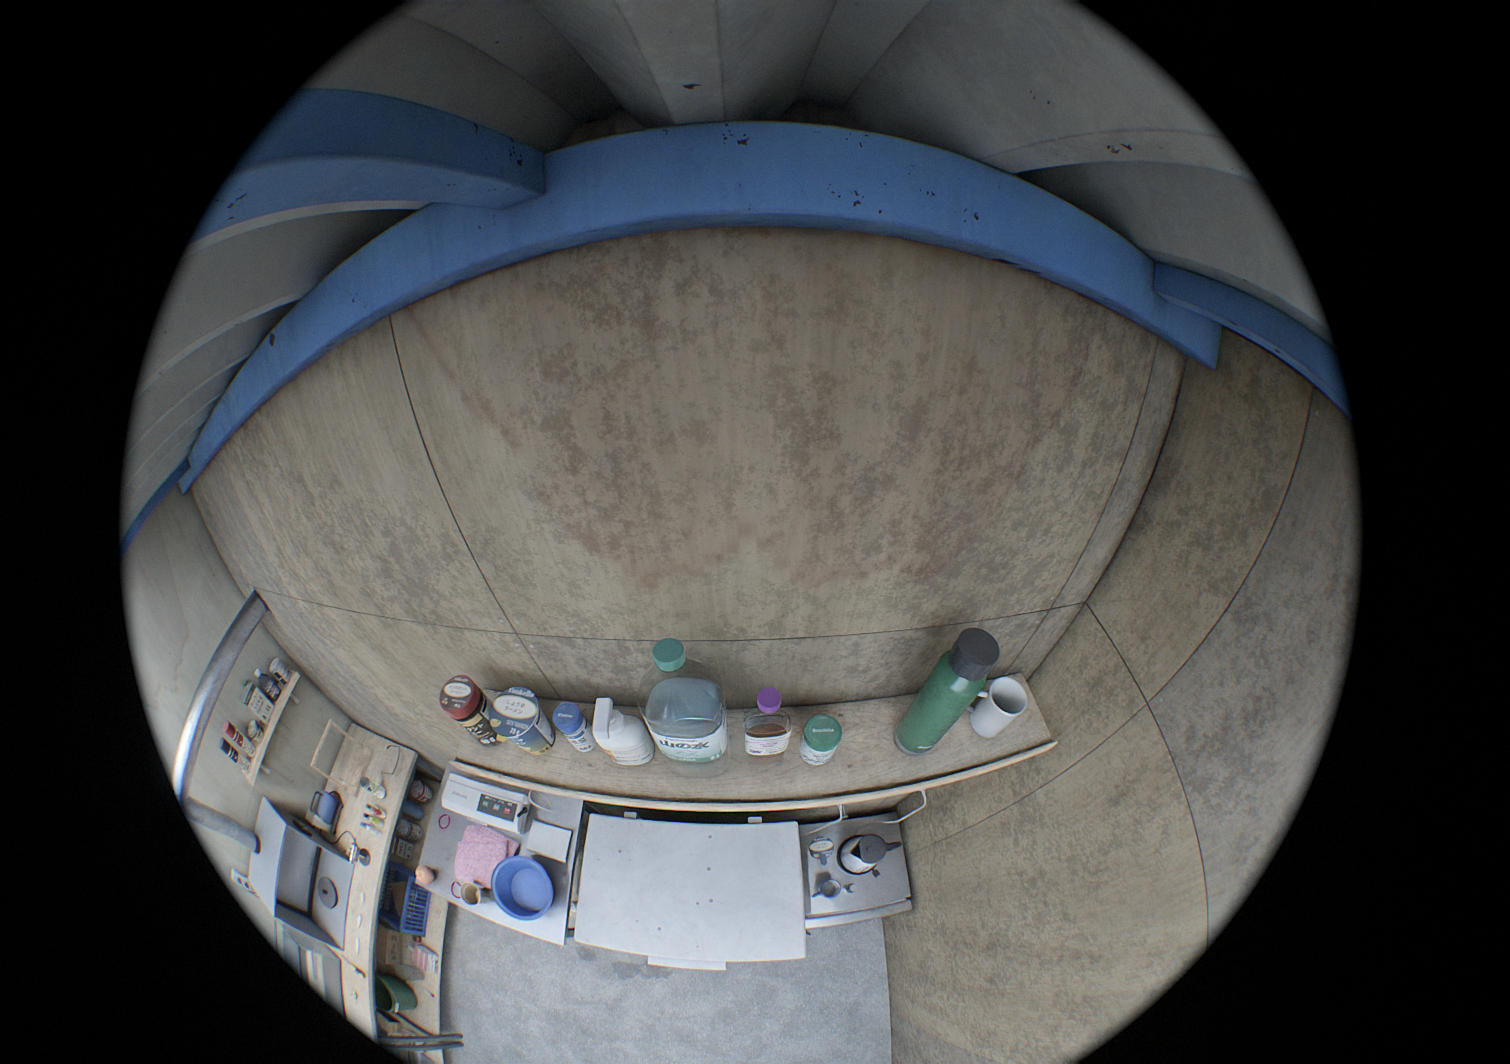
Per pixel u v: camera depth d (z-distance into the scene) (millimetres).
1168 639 304
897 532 410
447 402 303
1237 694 140
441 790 982
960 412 324
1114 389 286
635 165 160
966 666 392
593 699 634
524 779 498
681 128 145
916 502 386
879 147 150
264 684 577
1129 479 359
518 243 182
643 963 984
